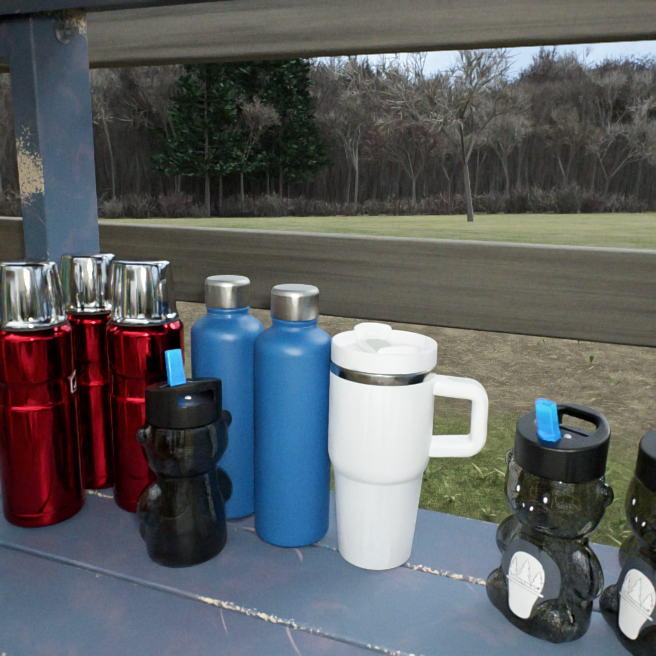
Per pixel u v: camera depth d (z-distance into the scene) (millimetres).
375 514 498
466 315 756
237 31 783
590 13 646
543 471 414
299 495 528
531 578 435
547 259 710
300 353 500
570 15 653
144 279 548
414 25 709
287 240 818
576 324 714
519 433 432
